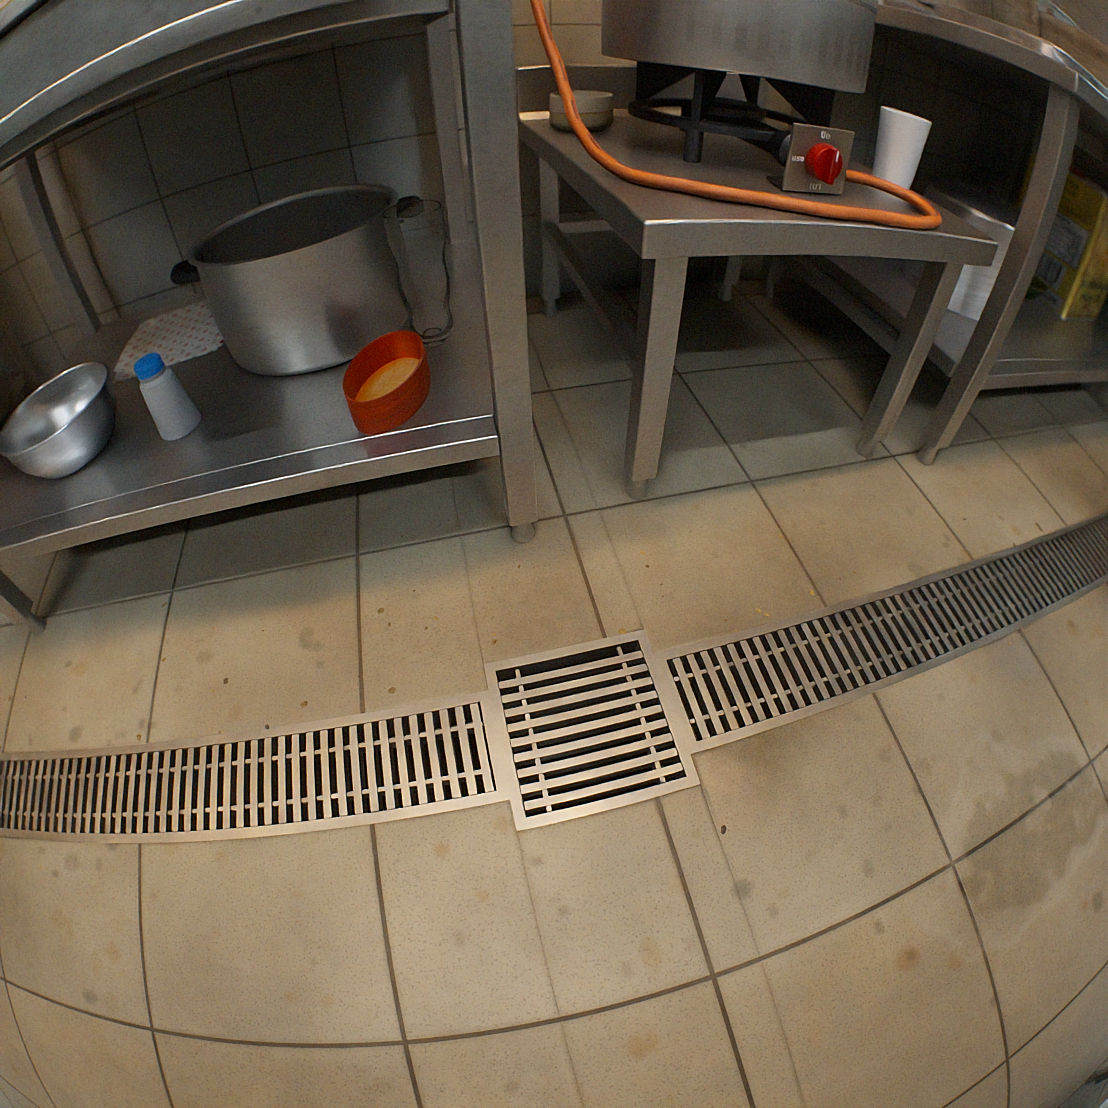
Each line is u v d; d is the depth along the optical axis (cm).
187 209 86.0
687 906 46.5
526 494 68.1
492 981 42.4
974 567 70.8
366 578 72.7
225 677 63.0
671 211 47.9
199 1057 33.5
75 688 60.7
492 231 42.5
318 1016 39.0
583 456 86.8
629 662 64.9
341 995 40.7
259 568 74.0
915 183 111.9
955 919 41.4
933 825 48.7
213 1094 30.7
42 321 89.7
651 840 51.0
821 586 70.0
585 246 115.1
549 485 82.9
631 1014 40.0
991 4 64.3
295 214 75.8
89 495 56.7
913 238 50.8
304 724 59.4
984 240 51.9
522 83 80.3
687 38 47.0
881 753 54.9
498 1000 41.2
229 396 67.8
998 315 61.1
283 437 61.4
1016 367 72.0
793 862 48.3
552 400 96.3
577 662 67.0
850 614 67.0
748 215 48.0
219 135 77.4
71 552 76.7
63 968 36.0
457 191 90.3
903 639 65.1
